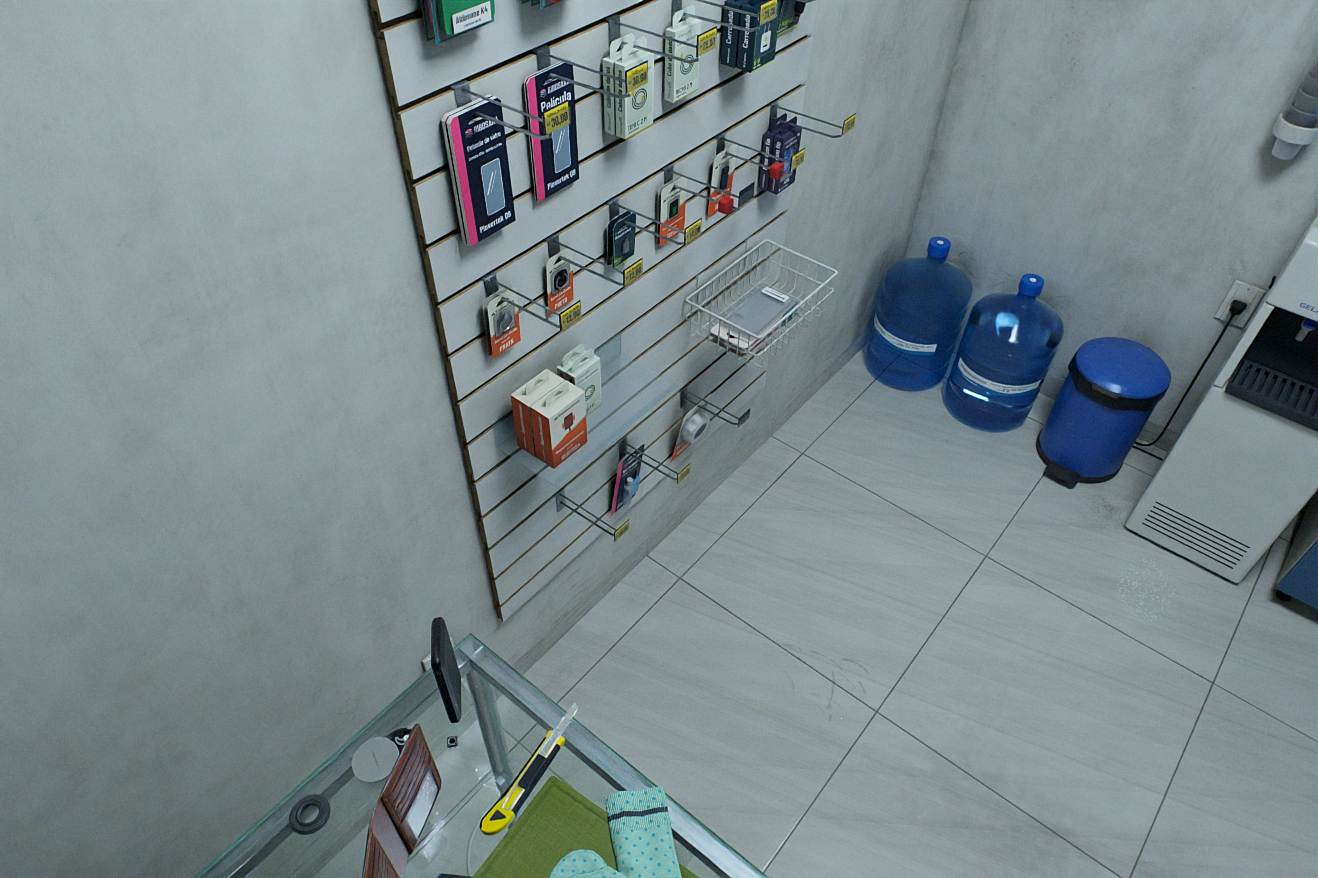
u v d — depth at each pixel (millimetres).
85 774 1236
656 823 1002
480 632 1919
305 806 1011
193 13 880
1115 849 1918
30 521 998
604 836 995
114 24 831
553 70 1257
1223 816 1971
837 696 2158
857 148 2260
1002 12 2343
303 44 984
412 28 1062
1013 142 2516
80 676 1151
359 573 1499
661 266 1756
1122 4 2157
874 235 2647
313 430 1266
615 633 2269
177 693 1301
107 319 958
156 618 1204
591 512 2020
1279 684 2200
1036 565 2439
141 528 1117
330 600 1473
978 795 1995
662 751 2055
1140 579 2411
